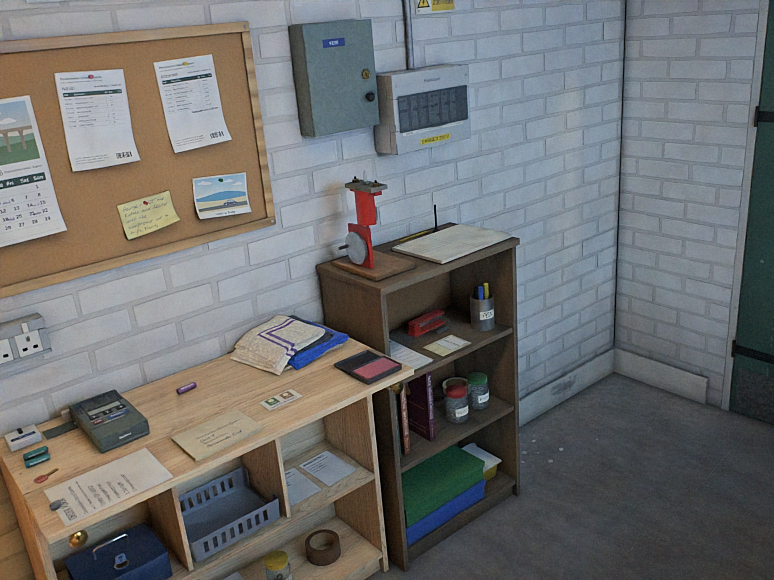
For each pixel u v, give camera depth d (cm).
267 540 218.4
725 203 262.9
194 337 188.6
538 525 232.8
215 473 201.0
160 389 179.0
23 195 153.9
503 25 233.7
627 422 284.6
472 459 234.2
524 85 246.4
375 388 172.0
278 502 189.1
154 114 167.7
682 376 296.2
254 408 166.3
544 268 276.8
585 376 309.5
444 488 222.4
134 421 157.3
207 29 170.5
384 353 192.7
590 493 245.7
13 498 160.7
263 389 174.6
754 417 277.8
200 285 186.4
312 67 184.5
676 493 242.0
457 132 217.5
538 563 217.0
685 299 286.9
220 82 176.1
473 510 233.8
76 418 163.7
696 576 207.2
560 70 256.6
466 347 214.3
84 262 165.3
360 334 199.5
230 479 204.7
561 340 294.7
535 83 249.7
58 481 145.0
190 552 177.7
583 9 257.0
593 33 263.3
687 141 267.8
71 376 170.5
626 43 275.6
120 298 173.7
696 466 254.8
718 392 287.1
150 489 140.1
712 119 258.0
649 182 284.7
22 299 159.8
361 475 205.6
